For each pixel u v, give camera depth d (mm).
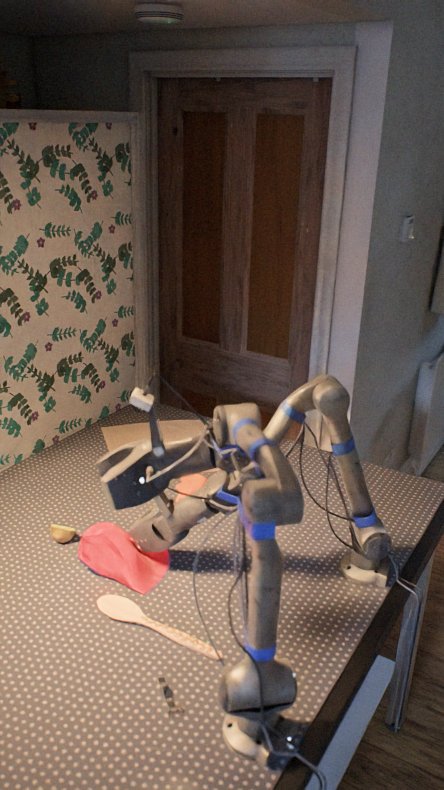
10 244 1733
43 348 1920
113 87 2635
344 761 1824
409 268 2773
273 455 935
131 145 2041
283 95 2342
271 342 2698
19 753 1059
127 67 2573
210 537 1621
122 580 1436
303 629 1339
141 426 2174
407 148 2410
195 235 2728
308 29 2174
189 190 2676
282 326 2648
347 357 2470
